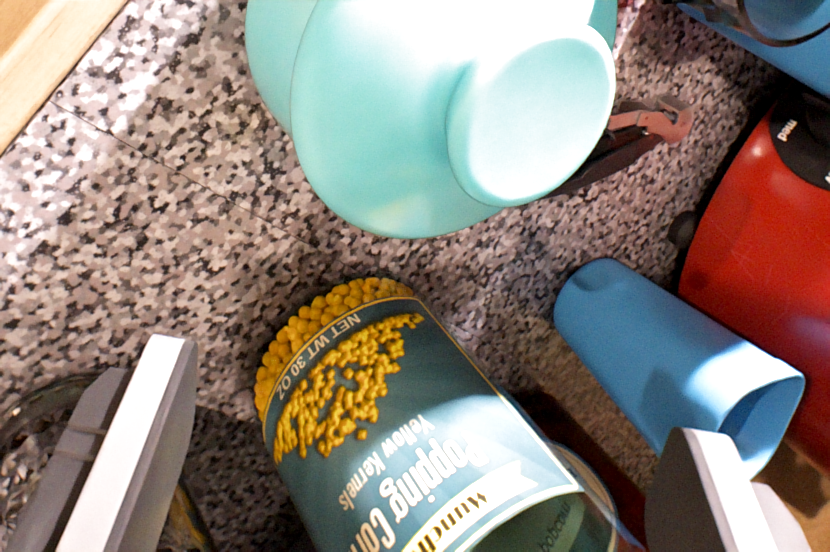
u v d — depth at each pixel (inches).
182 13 10.15
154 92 10.36
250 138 11.34
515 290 15.67
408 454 10.17
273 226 12.13
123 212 10.77
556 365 17.36
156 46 10.14
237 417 13.21
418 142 8.68
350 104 8.32
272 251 12.29
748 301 15.85
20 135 9.71
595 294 15.59
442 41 8.33
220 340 12.43
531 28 7.96
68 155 10.09
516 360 16.55
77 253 10.66
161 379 4.36
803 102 16.17
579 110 8.68
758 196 16.01
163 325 11.79
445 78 8.44
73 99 9.86
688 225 17.34
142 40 10.02
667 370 13.83
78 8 9.44
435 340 11.87
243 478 13.82
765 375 13.33
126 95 10.18
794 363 15.10
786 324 15.18
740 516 3.96
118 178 10.55
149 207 10.94
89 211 10.52
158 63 10.24
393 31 8.17
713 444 4.35
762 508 4.19
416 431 10.38
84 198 10.42
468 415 10.54
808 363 14.85
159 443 4.06
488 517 9.29
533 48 7.95
